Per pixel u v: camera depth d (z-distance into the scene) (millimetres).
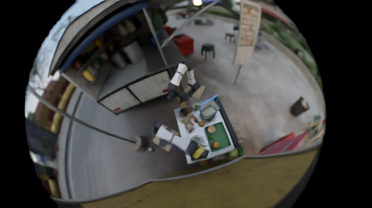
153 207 235
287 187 64
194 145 484
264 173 217
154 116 2111
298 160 105
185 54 2885
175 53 1415
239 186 234
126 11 491
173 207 225
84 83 1177
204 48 2397
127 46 1301
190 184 477
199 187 384
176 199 293
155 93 1761
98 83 1559
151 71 1310
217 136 791
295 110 1047
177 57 1334
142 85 1506
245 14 560
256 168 310
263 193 118
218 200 201
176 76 697
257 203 97
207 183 410
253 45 1029
